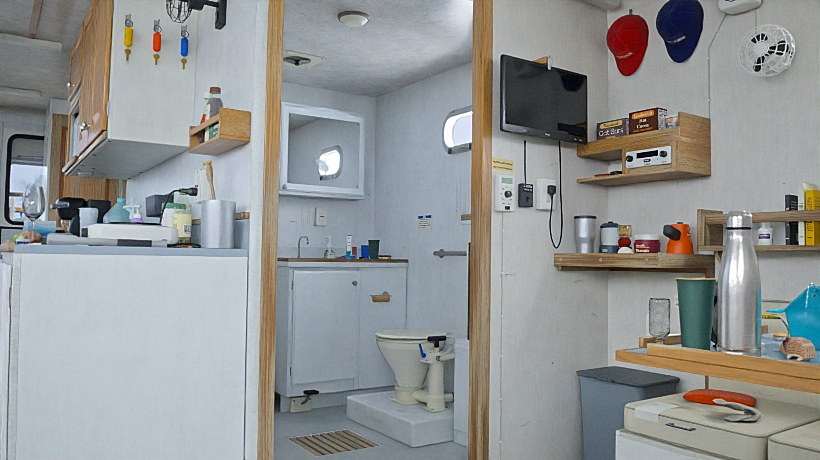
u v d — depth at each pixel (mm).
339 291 3752
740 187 2275
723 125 2337
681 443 1805
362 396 3541
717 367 1056
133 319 1686
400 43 3308
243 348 1851
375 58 3566
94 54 2527
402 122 4157
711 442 1729
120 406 1661
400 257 4118
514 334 2438
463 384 3021
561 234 2536
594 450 2442
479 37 2395
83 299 1619
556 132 2471
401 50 3421
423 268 3901
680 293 1228
